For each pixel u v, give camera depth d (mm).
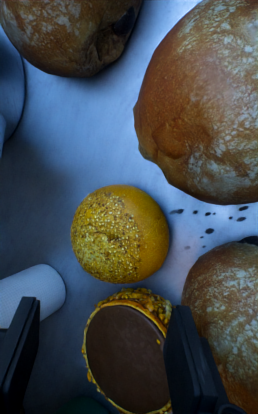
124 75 204
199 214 193
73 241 206
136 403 199
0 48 225
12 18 172
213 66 118
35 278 239
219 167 130
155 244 186
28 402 298
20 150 259
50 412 286
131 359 197
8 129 249
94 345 212
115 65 206
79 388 265
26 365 117
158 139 145
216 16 124
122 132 211
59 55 182
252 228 179
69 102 228
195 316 153
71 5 162
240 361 132
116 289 233
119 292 210
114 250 186
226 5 126
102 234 188
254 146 121
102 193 198
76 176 235
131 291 216
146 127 150
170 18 185
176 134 137
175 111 131
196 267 167
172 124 135
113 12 173
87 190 232
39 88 239
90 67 196
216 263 154
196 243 197
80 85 221
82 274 247
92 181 229
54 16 165
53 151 242
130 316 194
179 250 203
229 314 137
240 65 115
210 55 119
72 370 267
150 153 161
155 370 189
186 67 125
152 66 144
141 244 184
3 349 103
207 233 192
